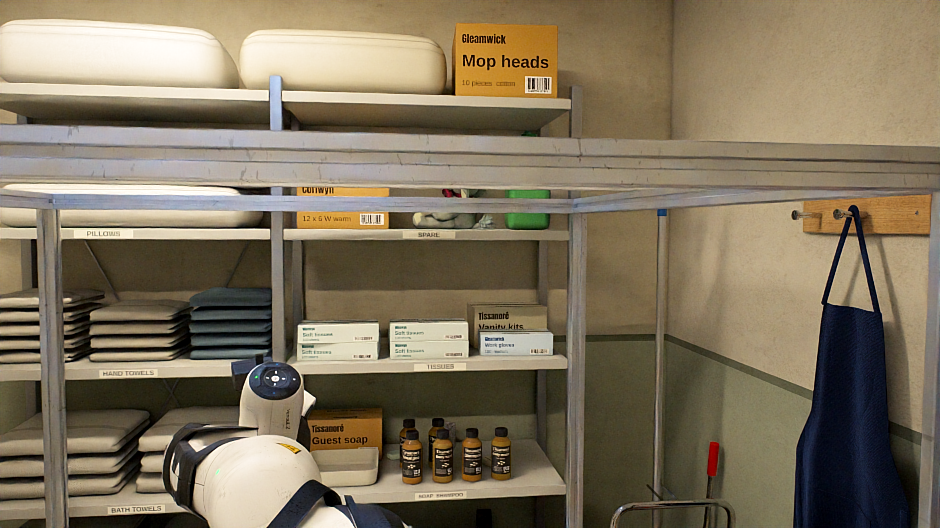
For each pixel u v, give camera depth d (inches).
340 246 91.76
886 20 54.79
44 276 66.51
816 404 61.77
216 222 74.00
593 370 97.21
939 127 49.54
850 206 56.47
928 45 50.54
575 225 74.04
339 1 89.97
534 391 96.28
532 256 95.16
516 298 95.21
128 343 75.01
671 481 96.64
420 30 91.50
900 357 53.36
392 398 93.79
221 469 24.05
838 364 58.00
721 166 23.86
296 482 23.20
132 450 81.05
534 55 77.66
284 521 22.14
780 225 69.65
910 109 52.29
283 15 89.18
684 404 92.34
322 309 91.92
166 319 75.77
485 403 95.49
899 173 24.52
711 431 84.64
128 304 79.15
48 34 70.40
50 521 67.81
